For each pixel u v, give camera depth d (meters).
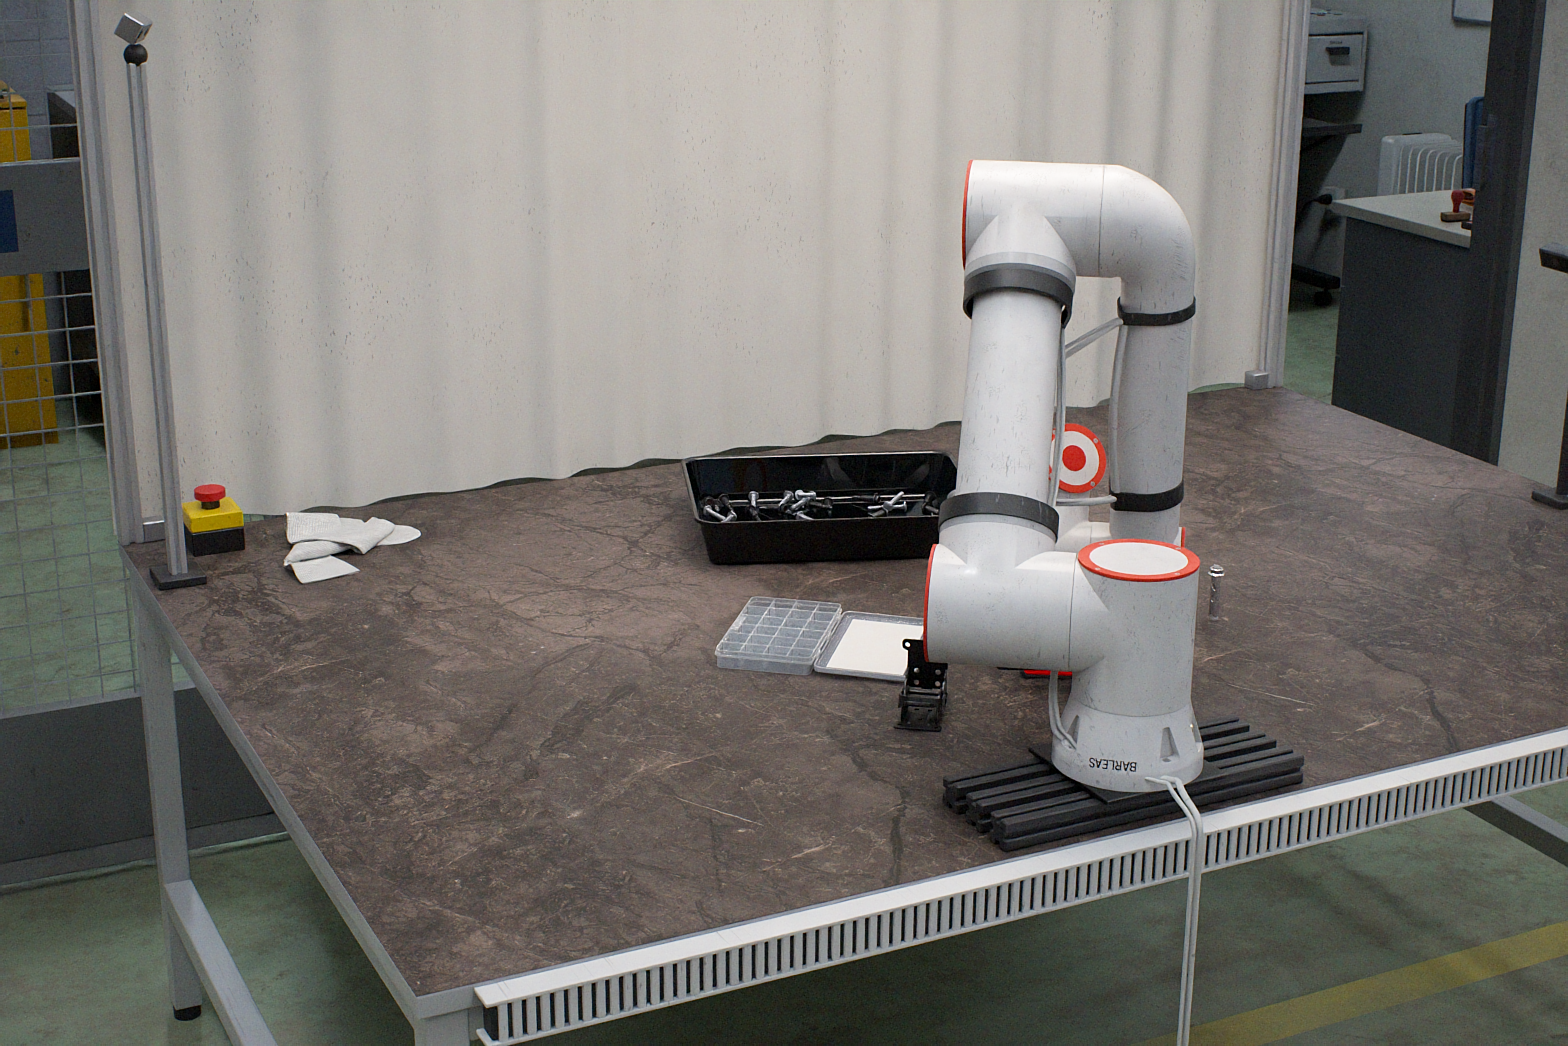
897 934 2.019
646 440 3.307
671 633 2.640
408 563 2.868
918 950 3.350
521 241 3.116
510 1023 1.864
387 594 2.759
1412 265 5.034
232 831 3.624
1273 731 2.376
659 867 2.072
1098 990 3.241
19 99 5.588
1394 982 3.264
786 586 2.796
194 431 2.971
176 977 3.115
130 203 2.859
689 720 2.396
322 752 2.311
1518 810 3.313
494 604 2.728
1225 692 2.478
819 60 3.230
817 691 2.475
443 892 2.022
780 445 3.383
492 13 3.001
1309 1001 3.211
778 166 3.252
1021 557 2.154
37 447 5.830
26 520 5.257
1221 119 3.591
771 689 2.479
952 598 2.142
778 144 3.242
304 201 2.959
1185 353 2.348
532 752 2.315
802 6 3.189
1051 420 2.240
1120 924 3.429
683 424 3.301
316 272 2.990
